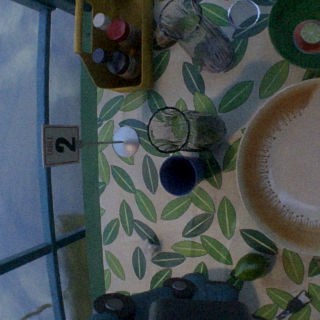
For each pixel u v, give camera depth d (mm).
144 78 584
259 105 538
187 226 624
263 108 453
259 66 530
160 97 625
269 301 557
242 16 533
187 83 596
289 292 538
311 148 491
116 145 675
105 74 609
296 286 531
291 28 486
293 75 504
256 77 535
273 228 474
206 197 600
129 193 679
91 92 1071
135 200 674
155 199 651
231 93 559
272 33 464
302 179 502
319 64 460
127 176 678
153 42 621
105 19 498
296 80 503
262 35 521
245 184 488
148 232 667
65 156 487
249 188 492
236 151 565
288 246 451
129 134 656
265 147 505
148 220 664
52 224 1113
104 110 690
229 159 573
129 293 709
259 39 524
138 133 655
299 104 463
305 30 461
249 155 491
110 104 682
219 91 569
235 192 573
